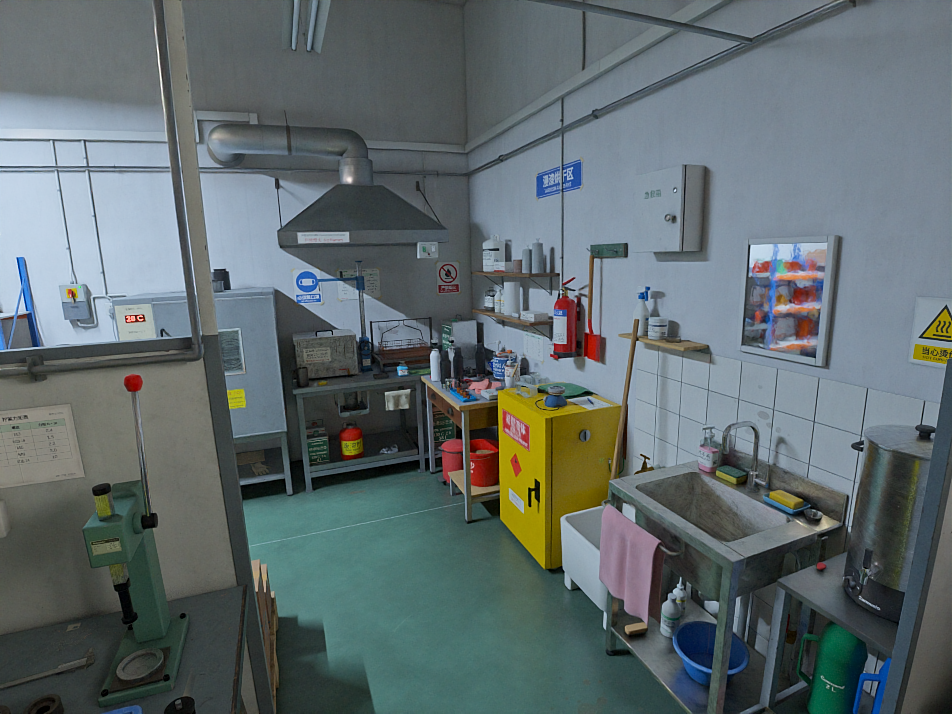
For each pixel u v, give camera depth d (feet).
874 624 3.939
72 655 3.590
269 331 10.777
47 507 3.872
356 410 12.412
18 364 3.643
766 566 5.199
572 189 9.425
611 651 6.806
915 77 4.154
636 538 5.577
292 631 7.403
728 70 5.949
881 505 3.930
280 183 12.619
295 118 12.477
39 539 3.886
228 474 4.339
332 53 12.515
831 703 4.491
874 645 3.767
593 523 8.277
